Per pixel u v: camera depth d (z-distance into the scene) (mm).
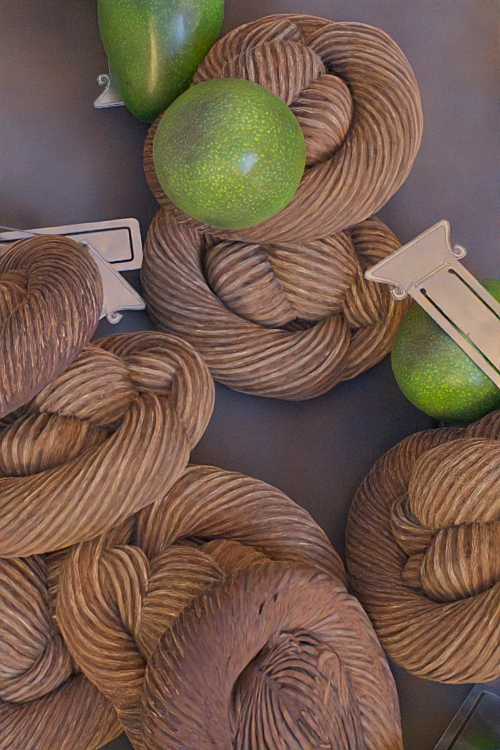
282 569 562
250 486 621
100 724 604
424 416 685
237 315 681
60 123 740
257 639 537
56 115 742
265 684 536
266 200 578
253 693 529
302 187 641
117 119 741
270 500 621
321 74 680
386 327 676
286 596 554
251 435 680
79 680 612
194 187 569
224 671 519
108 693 587
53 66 752
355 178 640
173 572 584
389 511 634
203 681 510
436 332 620
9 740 599
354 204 643
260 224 646
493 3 769
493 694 634
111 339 650
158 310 676
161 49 697
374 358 678
